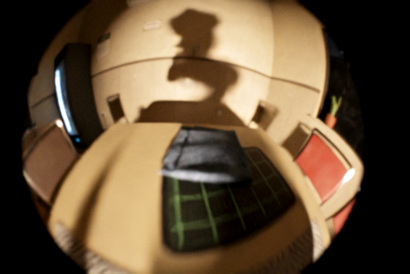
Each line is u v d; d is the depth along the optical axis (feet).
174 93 4.274
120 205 0.383
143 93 4.125
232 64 3.506
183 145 0.838
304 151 1.092
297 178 0.548
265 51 2.845
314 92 1.393
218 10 1.733
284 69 2.547
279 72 2.926
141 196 0.467
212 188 0.550
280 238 0.203
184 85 4.086
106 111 4.354
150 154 0.771
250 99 4.490
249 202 0.454
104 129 5.018
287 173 0.619
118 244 0.187
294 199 0.384
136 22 1.833
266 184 0.549
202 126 1.195
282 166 0.698
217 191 0.532
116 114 4.561
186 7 1.654
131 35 2.262
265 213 0.372
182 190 0.529
